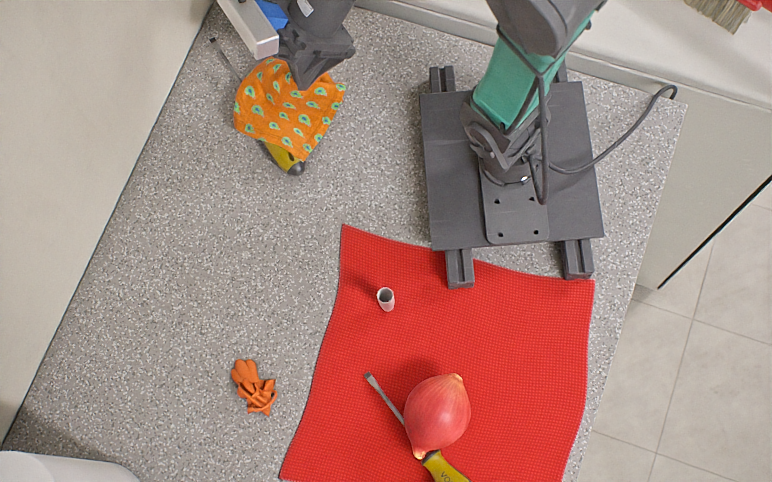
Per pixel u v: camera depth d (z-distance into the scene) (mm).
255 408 966
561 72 1038
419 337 985
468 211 986
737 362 1859
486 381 967
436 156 1008
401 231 1023
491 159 909
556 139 1007
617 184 1028
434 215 987
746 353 1863
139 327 1004
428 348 981
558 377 964
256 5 850
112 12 908
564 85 1026
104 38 909
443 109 1025
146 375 987
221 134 1070
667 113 1051
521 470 937
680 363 1864
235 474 951
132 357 994
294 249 1022
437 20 1141
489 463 941
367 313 995
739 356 1862
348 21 1107
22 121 819
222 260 1023
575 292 991
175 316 1005
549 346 975
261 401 959
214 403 974
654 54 1069
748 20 1077
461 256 983
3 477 739
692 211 1425
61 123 883
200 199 1046
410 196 1035
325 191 1042
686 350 1871
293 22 891
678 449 1813
